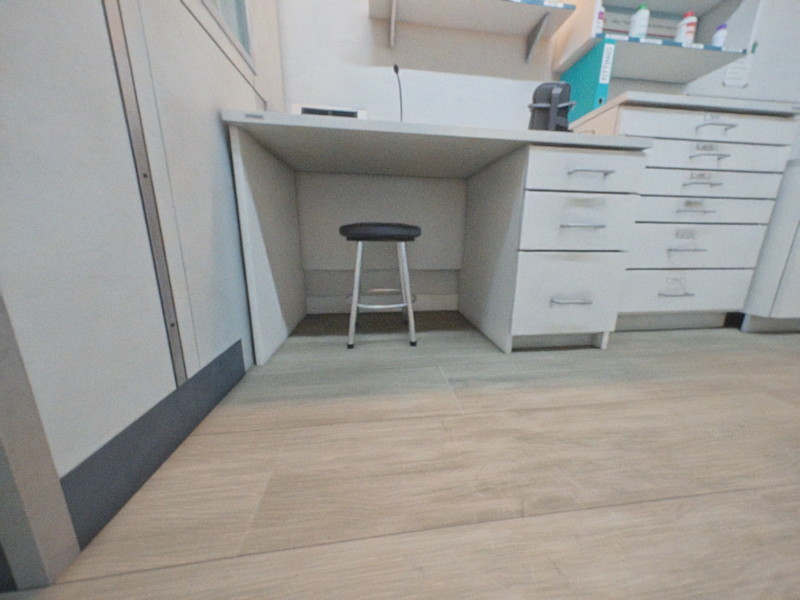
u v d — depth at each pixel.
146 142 0.457
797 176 1.056
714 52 1.162
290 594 0.312
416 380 0.765
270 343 0.897
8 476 0.287
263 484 0.445
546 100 0.867
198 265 0.585
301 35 1.143
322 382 0.749
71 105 0.346
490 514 0.402
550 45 1.281
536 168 0.805
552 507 0.414
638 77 1.341
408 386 0.735
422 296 1.444
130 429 0.419
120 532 0.374
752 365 0.891
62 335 0.332
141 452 0.439
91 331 0.365
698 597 0.316
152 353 0.463
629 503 0.423
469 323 1.268
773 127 1.032
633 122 0.956
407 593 0.313
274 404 0.651
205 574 0.329
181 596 0.310
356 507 0.409
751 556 0.358
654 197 1.028
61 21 0.338
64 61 0.340
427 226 1.333
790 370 0.862
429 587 0.319
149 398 0.456
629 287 1.098
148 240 0.458
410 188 1.285
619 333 1.165
